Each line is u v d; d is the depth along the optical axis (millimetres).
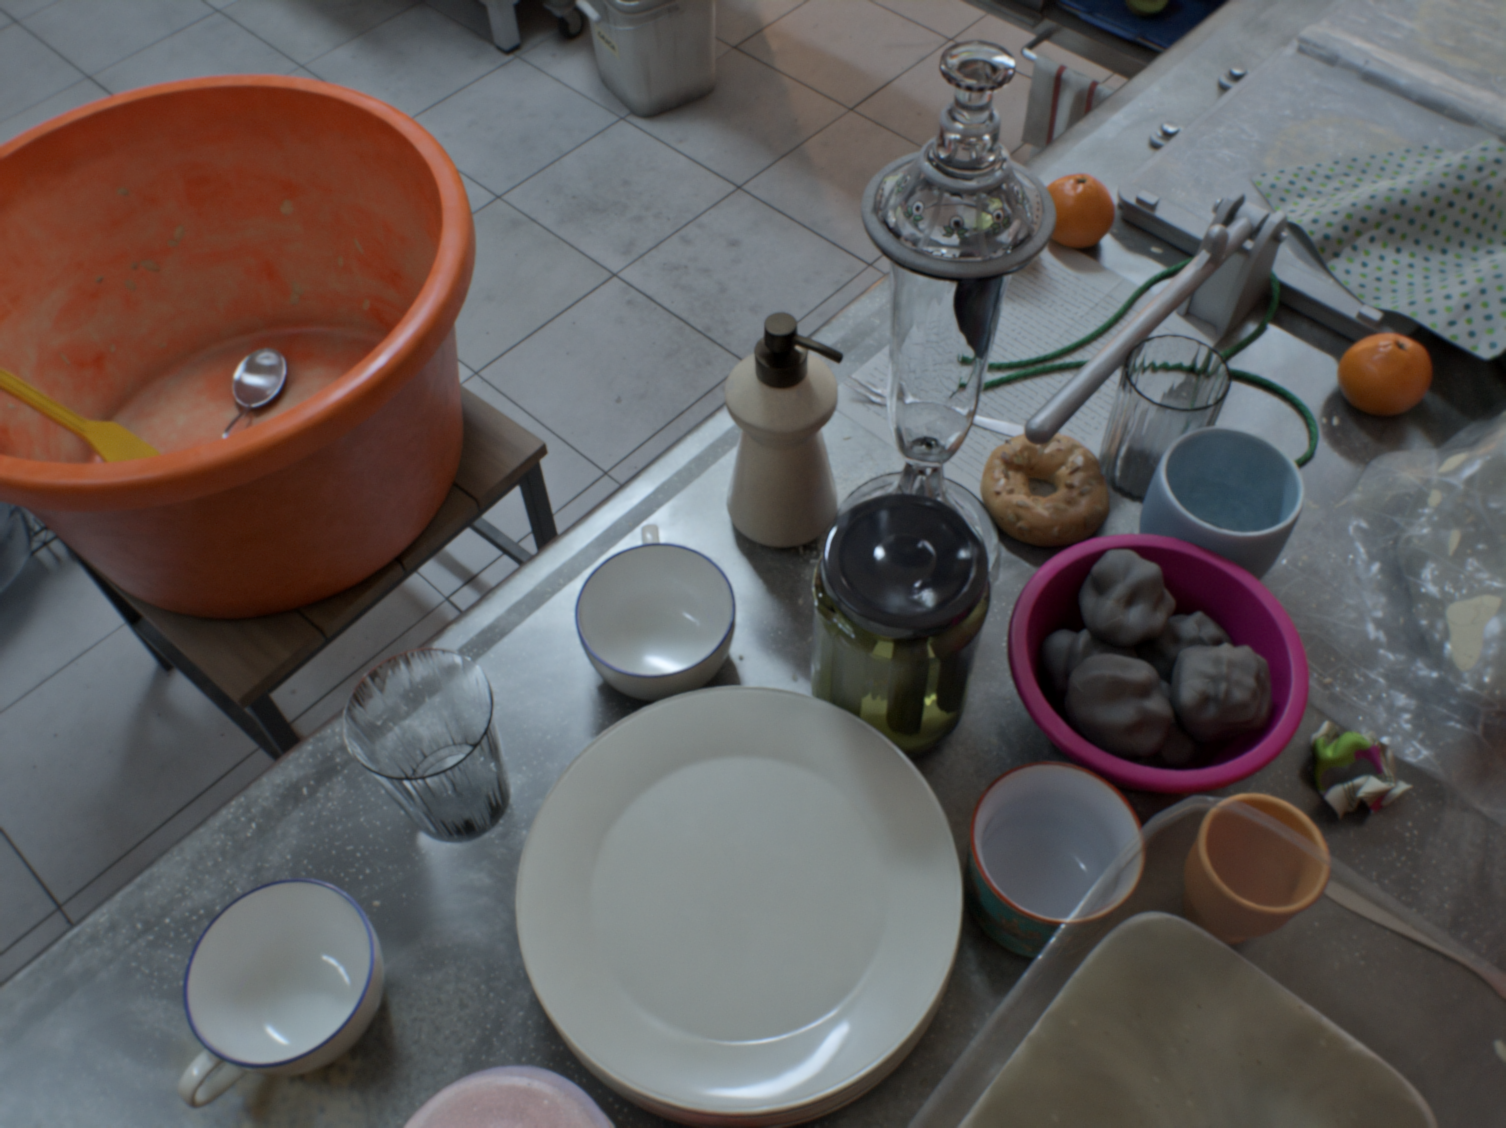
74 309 1469
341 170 1457
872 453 886
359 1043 665
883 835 684
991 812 670
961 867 713
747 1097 599
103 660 1862
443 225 1260
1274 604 725
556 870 670
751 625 808
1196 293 939
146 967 690
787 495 794
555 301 2270
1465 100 1060
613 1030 622
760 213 2393
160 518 1179
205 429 1548
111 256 1480
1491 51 1104
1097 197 964
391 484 1322
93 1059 663
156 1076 657
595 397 2136
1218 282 918
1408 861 708
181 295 1560
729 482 840
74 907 1647
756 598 819
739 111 2573
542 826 678
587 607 770
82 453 1503
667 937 657
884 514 674
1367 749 718
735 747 716
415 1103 647
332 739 765
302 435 1119
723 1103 596
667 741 713
